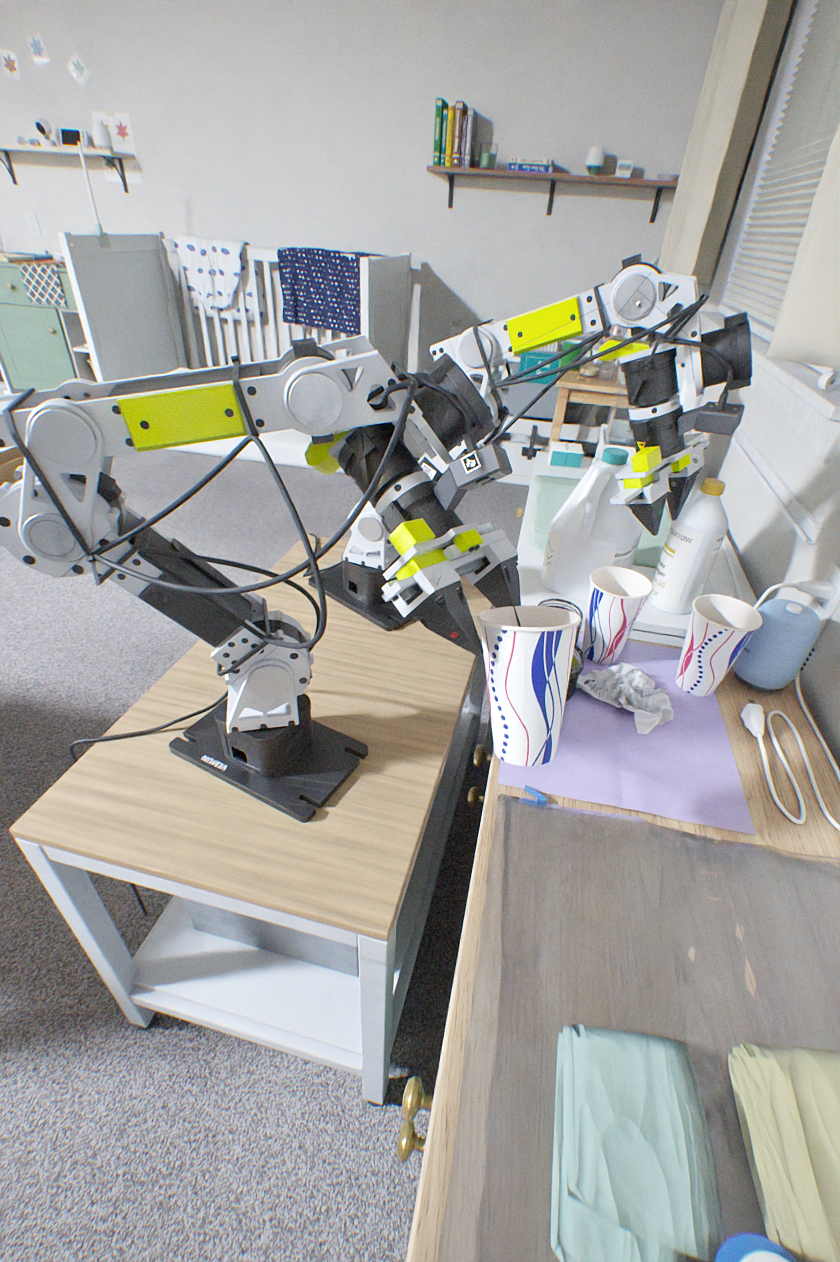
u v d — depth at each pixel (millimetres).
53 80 2917
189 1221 750
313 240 3093
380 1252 738
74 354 3317
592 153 2575
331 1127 836
